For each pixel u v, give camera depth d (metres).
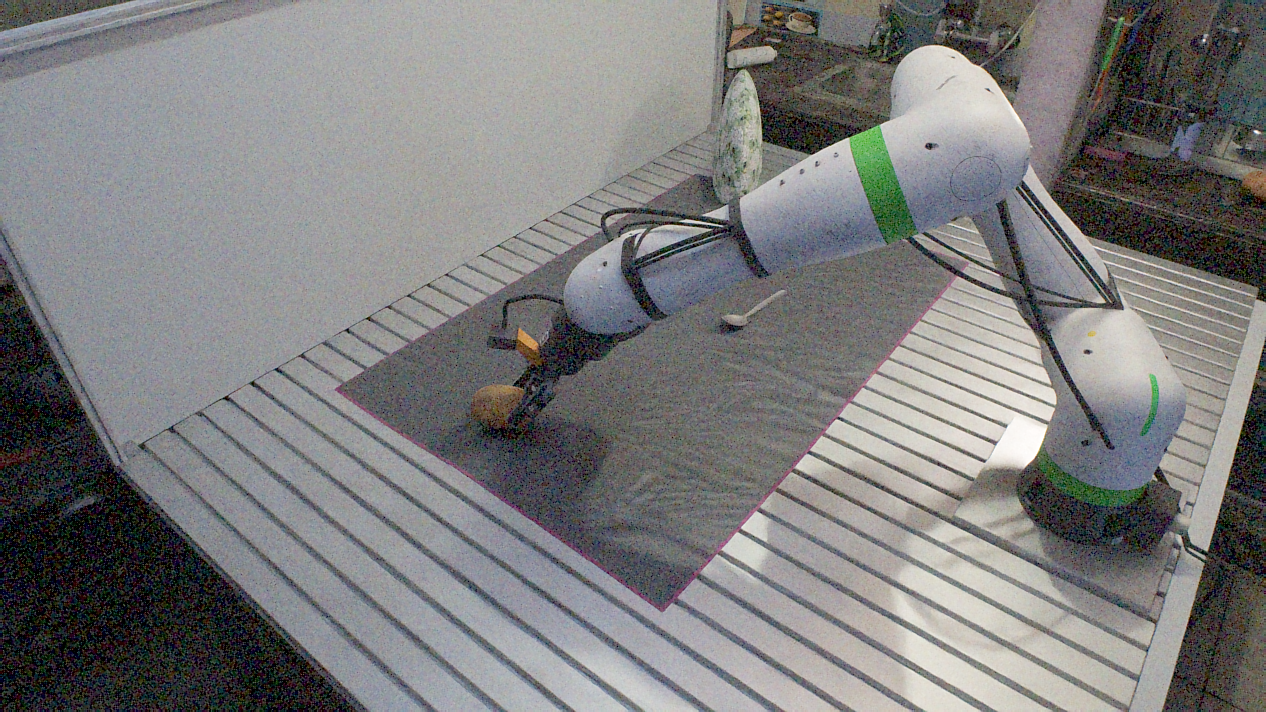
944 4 2.299
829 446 1.227
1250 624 1.871
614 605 1.007
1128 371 0.949
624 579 1.036
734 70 2.407
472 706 0.901
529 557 1.066
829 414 1.283
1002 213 0.923
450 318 1.500
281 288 1.337
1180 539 1.077
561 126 1.730
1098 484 1.007
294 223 1.310
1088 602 1.001
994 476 1.156
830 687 0.916
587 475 1.182
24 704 1.733
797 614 0.994
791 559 1.066
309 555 1.069
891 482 1.167
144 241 1.130
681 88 2.026
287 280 1.340
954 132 0.792
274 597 1.017
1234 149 1.946
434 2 1.361
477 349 1.424
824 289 1.569
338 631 0.991
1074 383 0.914
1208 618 1.887
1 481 1.626
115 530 1.971
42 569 1.815
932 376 1.364
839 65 2.438
